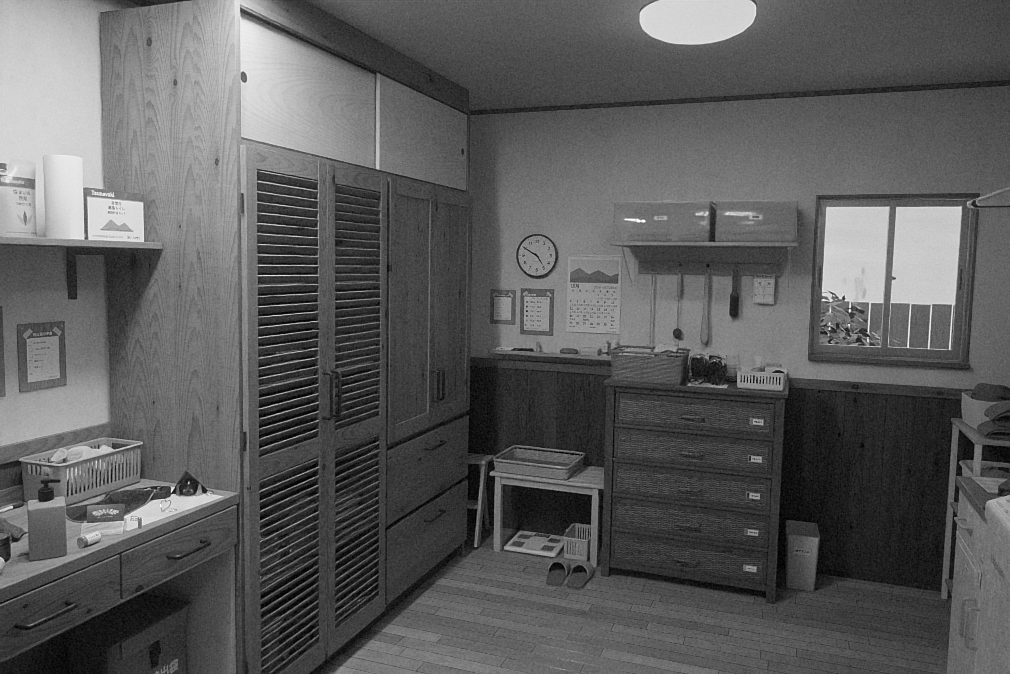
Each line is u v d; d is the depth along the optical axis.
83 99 2.406
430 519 3.608
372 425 3.060
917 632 3.294
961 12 2.581
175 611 2.378
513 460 4.336
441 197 3.551
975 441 3.128
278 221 2.465
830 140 3.754
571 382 4.298
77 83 2.384
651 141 4.056
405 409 3.331
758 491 3.557
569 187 4.229
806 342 3.859
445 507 3.762
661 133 4.034
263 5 2.381
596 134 4.155
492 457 4.308
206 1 2.282
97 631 2.238
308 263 2.776
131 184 2.433
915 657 3.080
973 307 3.592
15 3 2.185
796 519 3.930
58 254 2.350
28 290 2.264
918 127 3.618
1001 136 3.504
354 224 2.869
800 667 2.987
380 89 3.058
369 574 3.108
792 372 3.893
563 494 4.362
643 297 4.130
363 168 2.952
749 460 3.553
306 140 2.657
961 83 3.534
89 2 2.410
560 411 4.333
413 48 3.137
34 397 2.298
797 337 3.872
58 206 2.113
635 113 4.074
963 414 3.480
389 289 3.139
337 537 2.860
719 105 3.923
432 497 3.671
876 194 3.696
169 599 2.457
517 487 4.459
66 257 2.376
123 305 2.481
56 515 1.823
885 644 3.183
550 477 3.995
